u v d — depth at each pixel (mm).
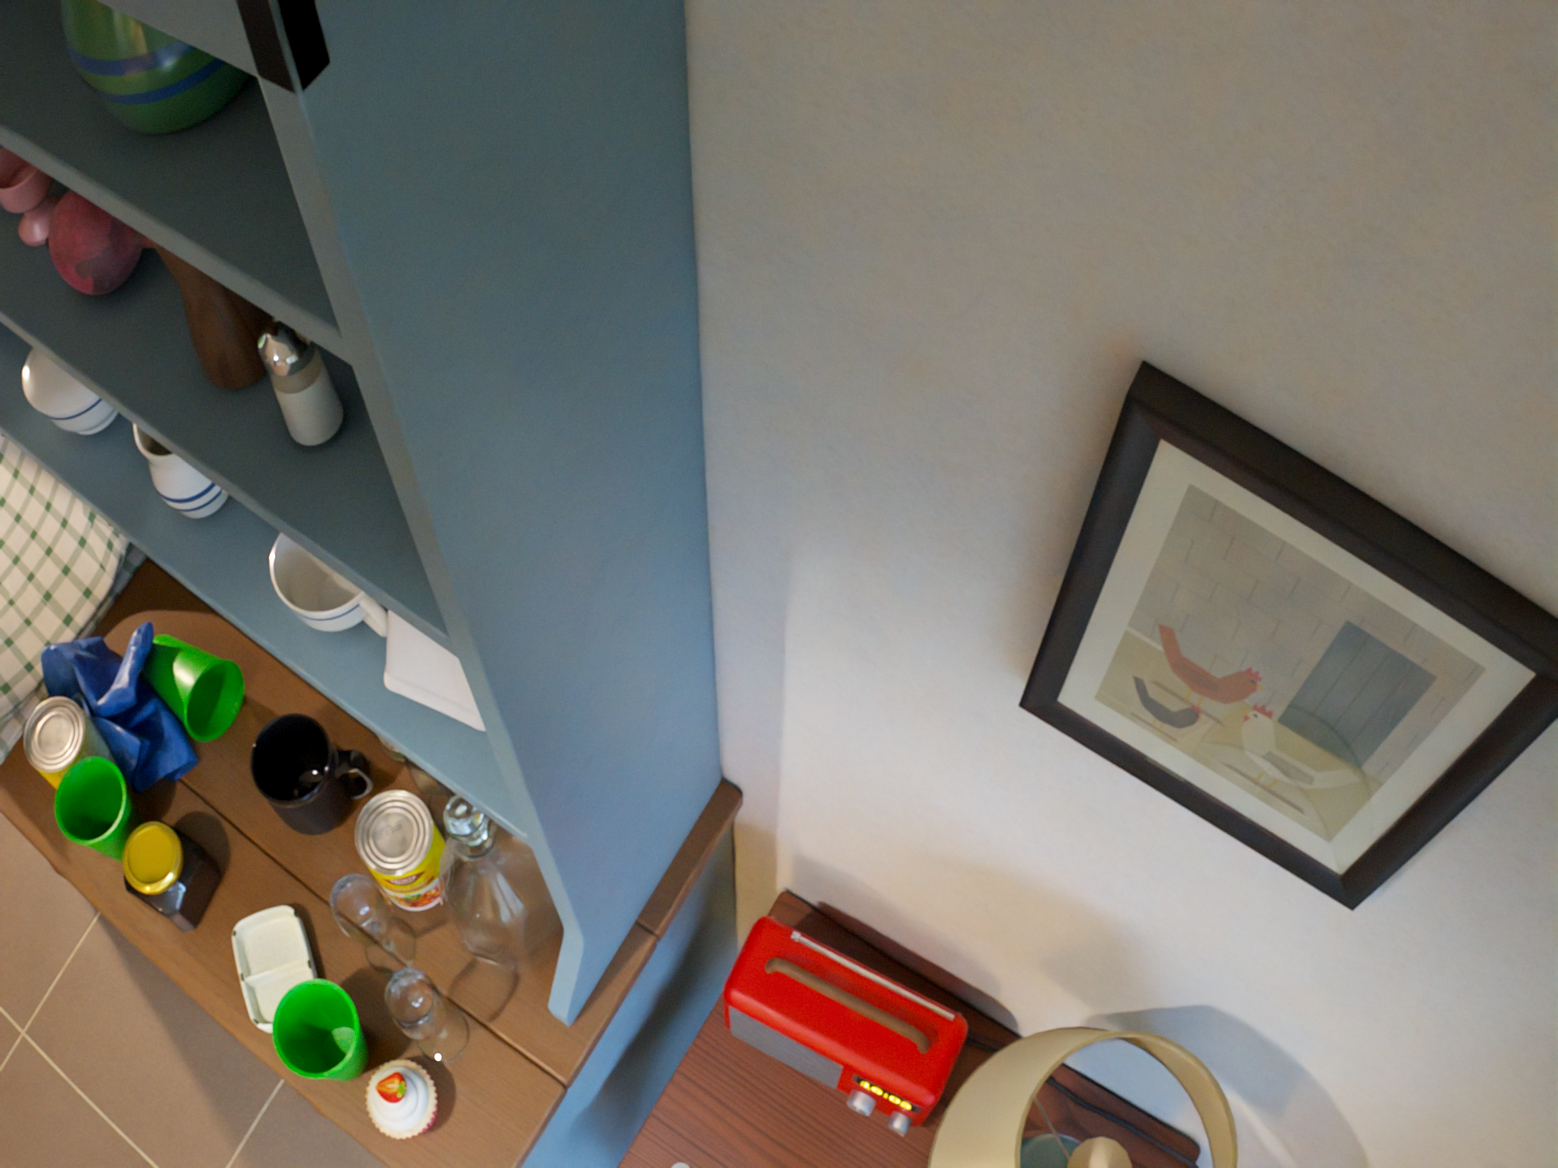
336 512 824
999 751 1031
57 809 1286
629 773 1117
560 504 771
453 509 661
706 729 1274
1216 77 503
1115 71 532
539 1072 1291
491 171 558
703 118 702
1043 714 908
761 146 693
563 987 1265
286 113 443
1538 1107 936
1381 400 570
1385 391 564
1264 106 499
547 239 626
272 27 407
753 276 779
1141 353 644
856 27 596
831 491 901
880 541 911
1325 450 614
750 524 997
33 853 2299
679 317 804
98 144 618
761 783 1375
